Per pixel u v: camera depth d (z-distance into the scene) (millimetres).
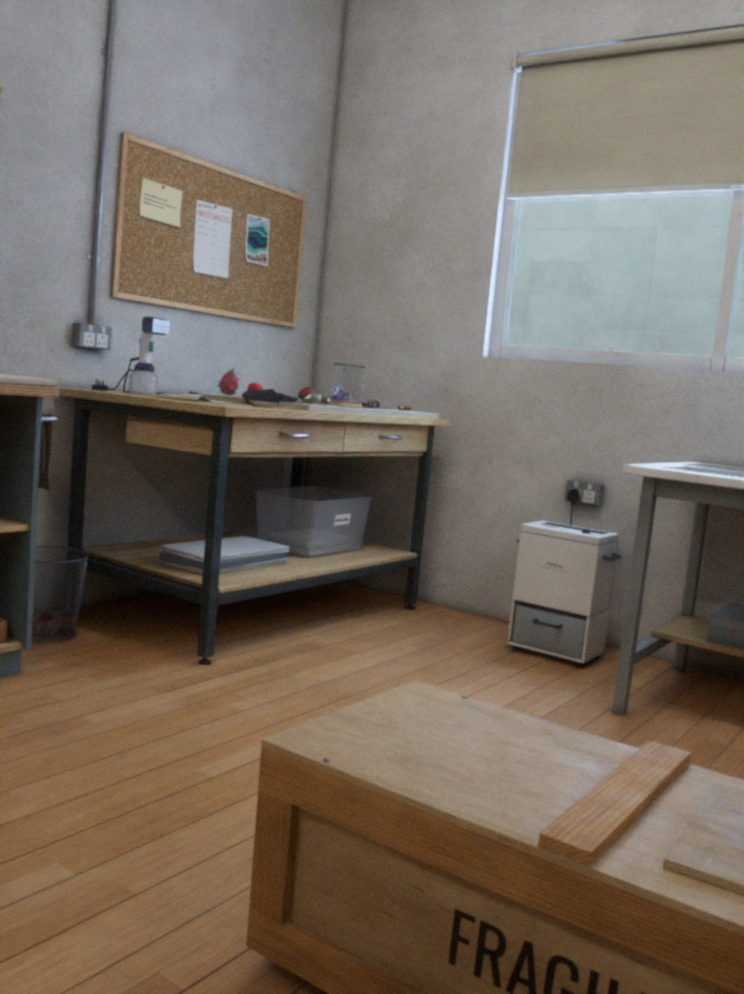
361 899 1306
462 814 1188
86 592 3545
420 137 4080
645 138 3509
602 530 3673
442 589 4129
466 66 3925
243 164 3894
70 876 1648
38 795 1949
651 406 3531
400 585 4263
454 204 3995
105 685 2677
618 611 3649
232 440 2903
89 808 1915
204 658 2970
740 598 3368
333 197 4381
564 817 1161
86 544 3511
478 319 3955
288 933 1367
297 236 4235
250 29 3803
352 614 3818
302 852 1368
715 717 2899
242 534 4029
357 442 3471
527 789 1285
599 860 1095
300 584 3309
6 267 3054
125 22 3286
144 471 3699
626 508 3610
